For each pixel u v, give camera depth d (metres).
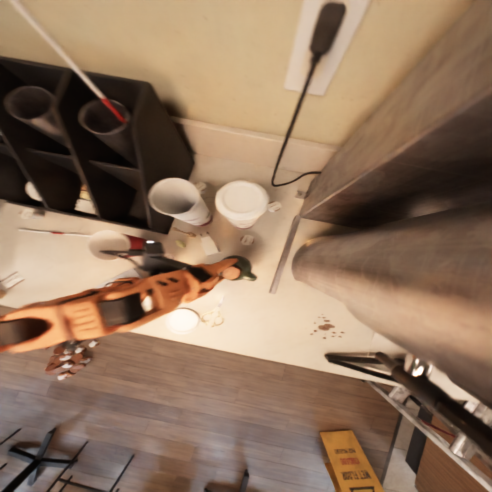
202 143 0.376
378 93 0.223
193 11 0.179
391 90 0.217
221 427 1.240
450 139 0.124
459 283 0.092
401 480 1.212
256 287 0.405
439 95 0.119
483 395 0.101
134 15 0.192
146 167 0.268
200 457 1.230
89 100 0.256
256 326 0.400
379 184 0.200
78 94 0.241
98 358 1.275
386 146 0.159
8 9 0.210
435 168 0.156
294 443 1.230
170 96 0.291
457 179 0.165
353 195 0.240
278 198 0.416
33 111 0.265
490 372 0.083
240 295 0.404
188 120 0.325
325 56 0.191
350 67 0.201
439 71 0.126
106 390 1.261
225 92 0.264
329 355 0.392
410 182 0.184
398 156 0.150
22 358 1.278
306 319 0.400
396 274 0.130
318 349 0.396
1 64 0.235
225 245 0.411
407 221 0.170
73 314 0.136
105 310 0.136
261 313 0.401
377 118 0.194
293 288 0.404
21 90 0.241
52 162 0.324
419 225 0.143
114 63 0.252
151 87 0.228
